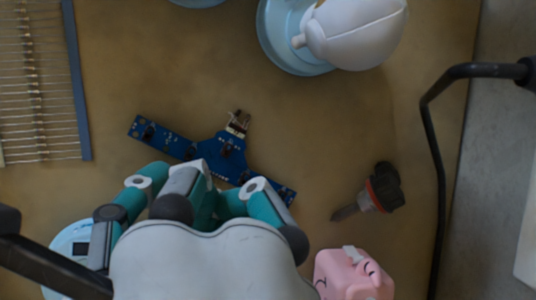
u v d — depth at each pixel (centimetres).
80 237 30.6
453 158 37.9
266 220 21.9
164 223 18.4
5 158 30.6
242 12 31.9
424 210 38.4
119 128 31.8
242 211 25.4
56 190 31.8
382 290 31.9
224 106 33.0
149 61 31.3
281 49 30.8
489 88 35.0
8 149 30.6
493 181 34.4
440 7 34.9
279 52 30.8
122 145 32.1
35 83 29.8
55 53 29.9
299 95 34.0
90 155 31.6
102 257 22.1
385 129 36.1
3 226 16.1
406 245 38.7
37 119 30.5
